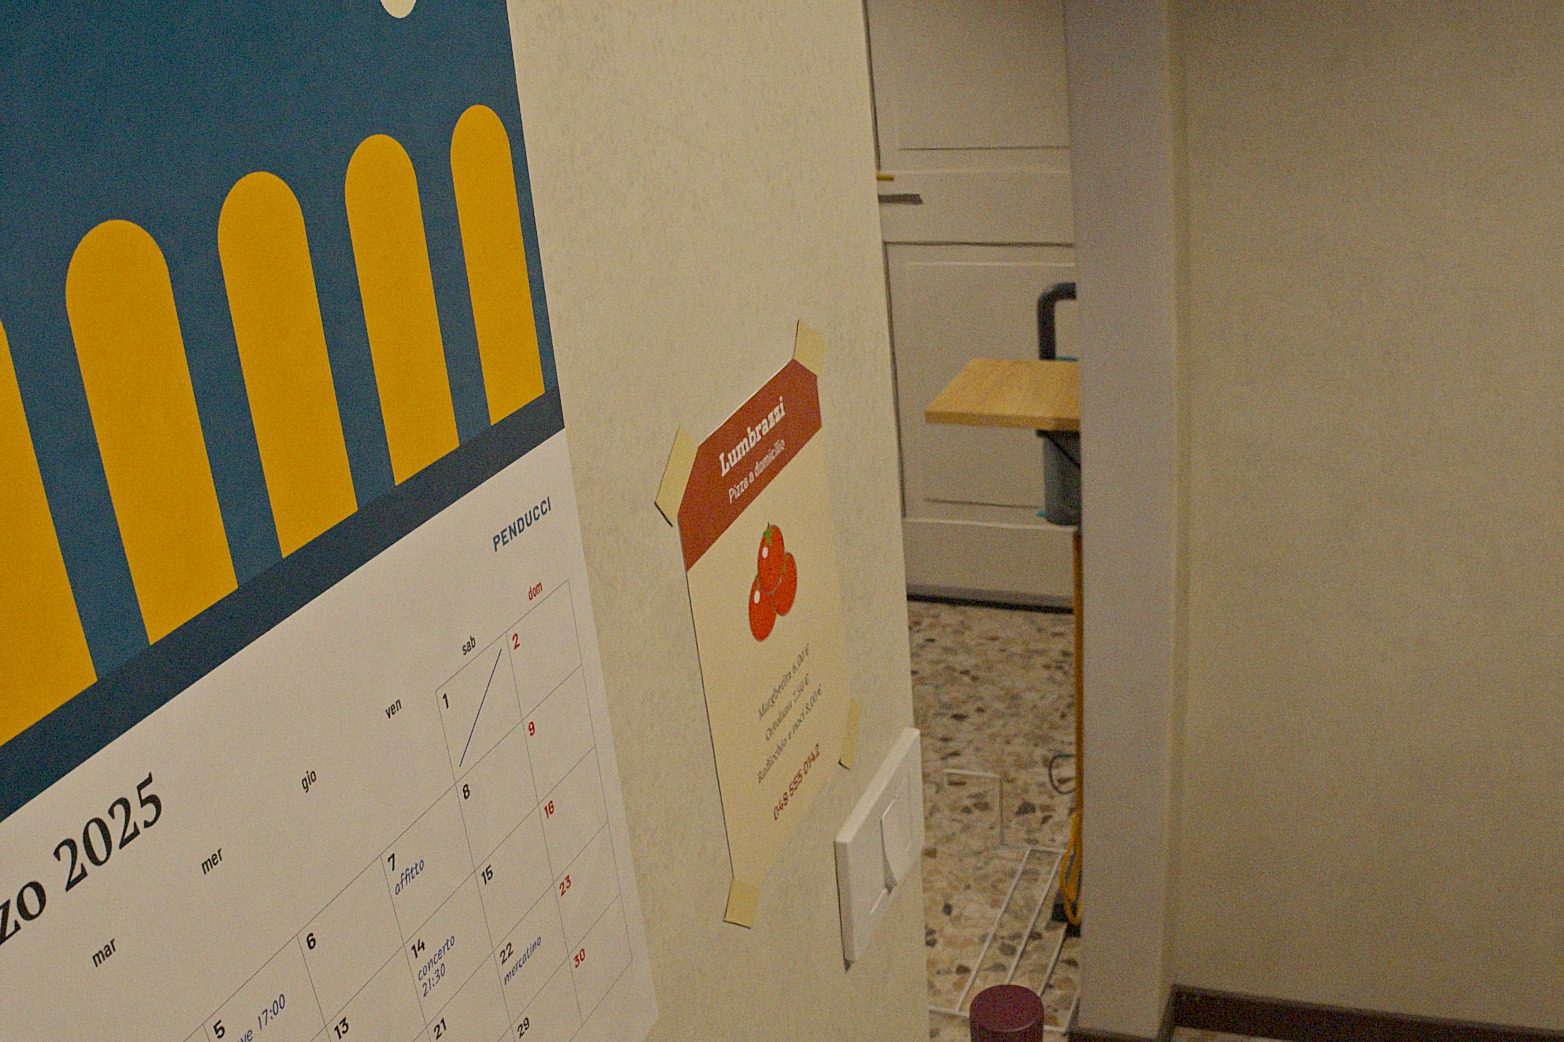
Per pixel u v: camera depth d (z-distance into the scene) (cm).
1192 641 201.3
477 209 43.7
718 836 63.4
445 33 41.3
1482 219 164.2
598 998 54.1
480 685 45.8
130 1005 32.8
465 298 43.5
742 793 65.2
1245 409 185.8
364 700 40.6
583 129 49.2
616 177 51.4
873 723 80.8
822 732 73.6
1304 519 188.1
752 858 66.7
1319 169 170.1
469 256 43.5
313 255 37.2
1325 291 175.7
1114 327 175.5
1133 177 167.3
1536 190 160.1
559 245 48.5
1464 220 165.2
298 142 36.2
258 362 35.7
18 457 29.1
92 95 29.9
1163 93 162.0
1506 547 178.1
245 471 35.6
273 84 35.1
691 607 59.3
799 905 72.8
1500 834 193.1
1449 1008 206.7
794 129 65.3
